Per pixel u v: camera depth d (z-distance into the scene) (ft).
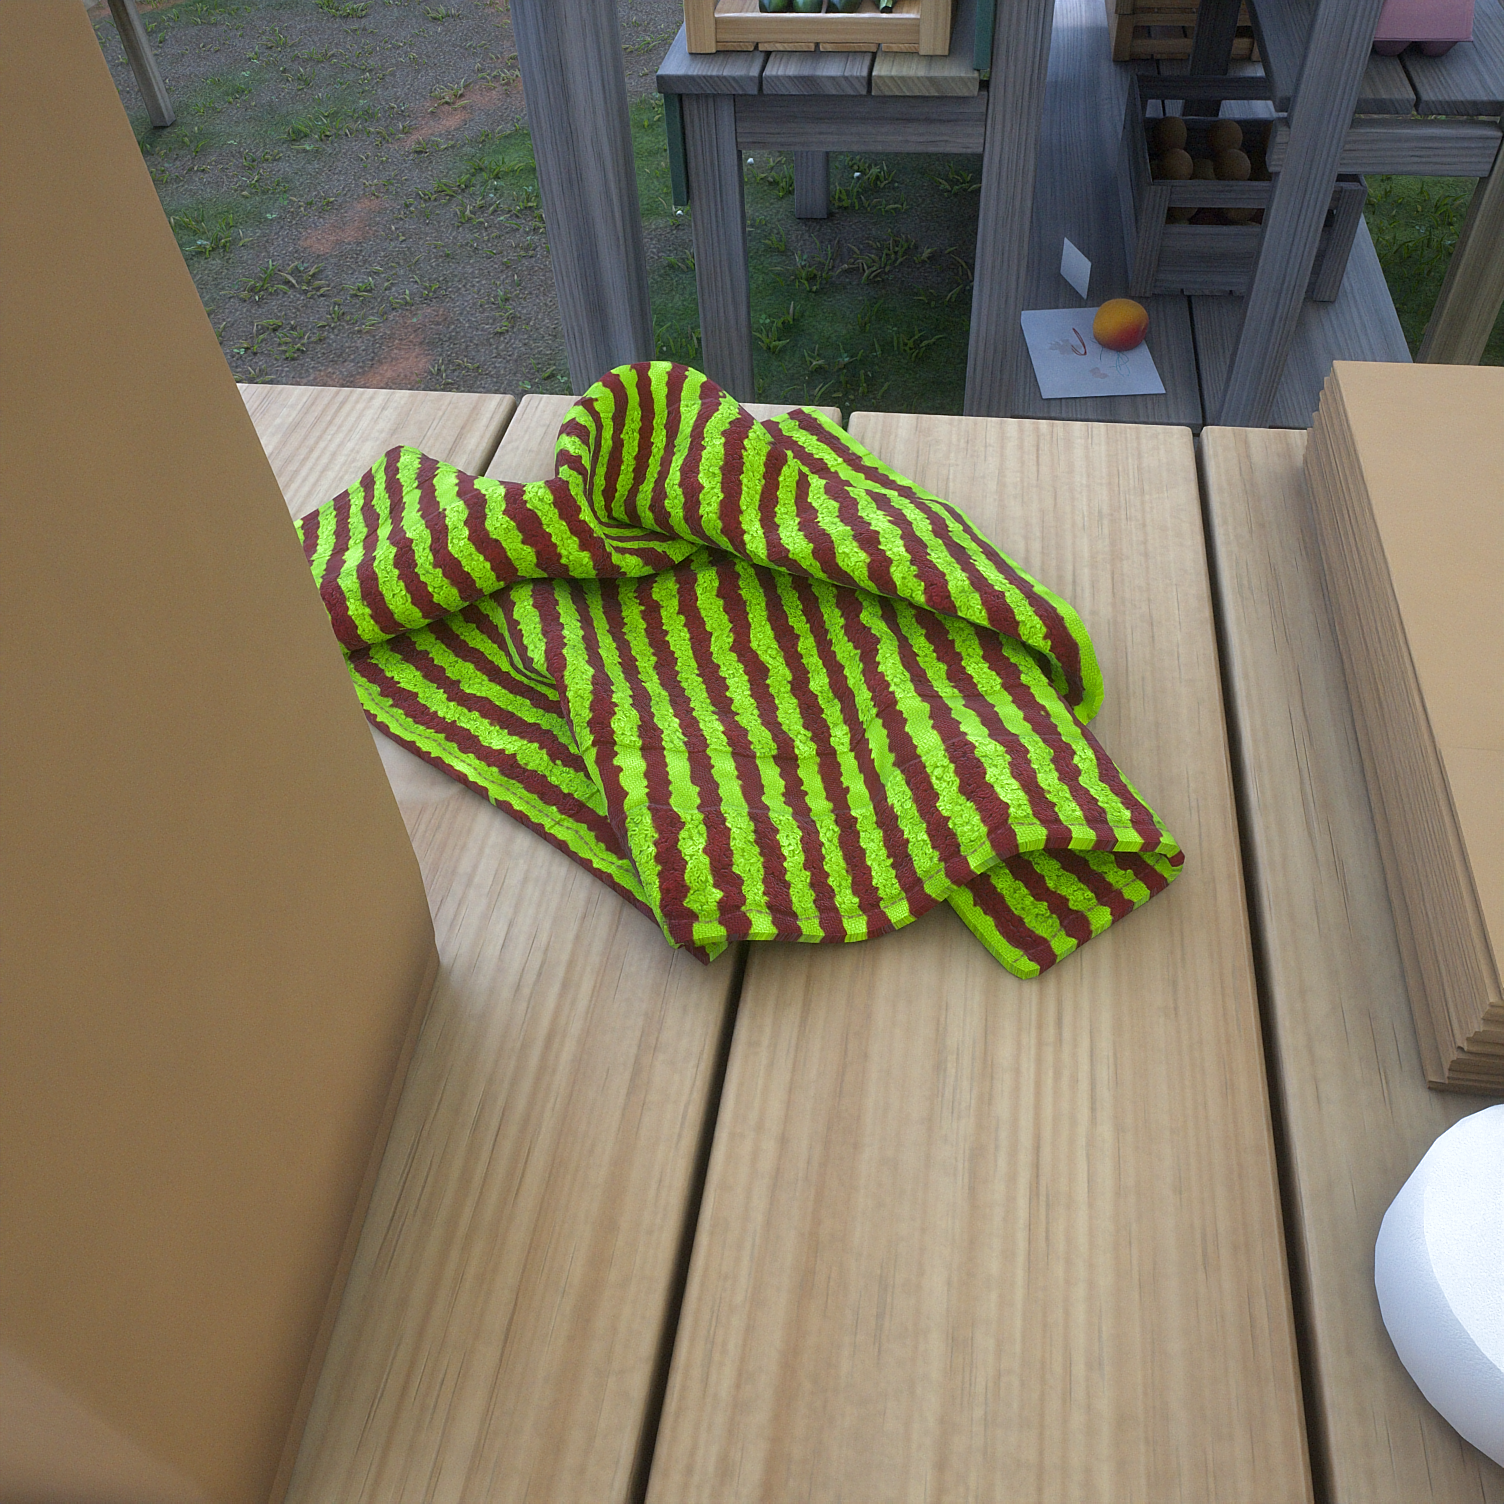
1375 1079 1.090
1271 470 1.658
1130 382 6.038
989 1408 0.937
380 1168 1.080
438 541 1.426
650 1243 1.026
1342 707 1.376
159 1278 0.728
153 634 0.698
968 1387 0.947
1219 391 5.964
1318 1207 1.020
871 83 4.937
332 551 1.554
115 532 0.662
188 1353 0.765
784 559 1.430
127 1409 0.702
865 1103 1.102
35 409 0.598
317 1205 0.941
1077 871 1.236
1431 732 1.153
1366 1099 1.078
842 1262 1.013
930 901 1.188
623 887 1.245
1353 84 4.616
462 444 1.791
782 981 1.188
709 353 5.804
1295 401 5.880
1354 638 1.370
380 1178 1.074
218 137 9.699
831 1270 1.009
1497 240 4.920
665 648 1.457
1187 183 6.161
